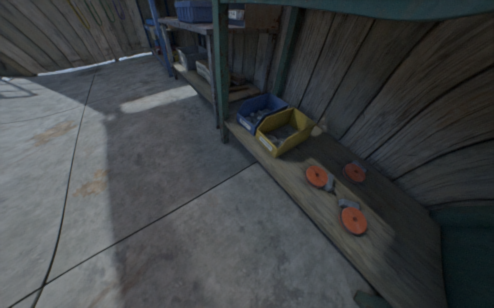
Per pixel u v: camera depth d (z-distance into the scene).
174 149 0.977
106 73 1.940
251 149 0.720
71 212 0.629
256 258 0.584
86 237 0.565
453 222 0.460
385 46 0.472
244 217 0.704
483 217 0.411
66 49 1.829
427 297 0.349
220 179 0.844
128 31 2.158
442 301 0.348
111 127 1.097
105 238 0.575
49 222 0.588
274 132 0.801
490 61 0.344
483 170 0.410
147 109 1.291
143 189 0.763
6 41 1.583
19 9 1.513
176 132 1.095
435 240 0.447
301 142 0.773
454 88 0.390
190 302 0.463
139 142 1.001
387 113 0.565
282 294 0.496
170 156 0.934
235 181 0.841
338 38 0.598
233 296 0.487
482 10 0.125
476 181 0.427
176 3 0.785
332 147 0.766
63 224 0.588
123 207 0.683
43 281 0.463
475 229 0.428
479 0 0.124
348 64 0.618
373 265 0.393
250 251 0.602
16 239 0.542
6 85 1.548
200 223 0.671
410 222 0.489
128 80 1.746
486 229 0.416
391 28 0.437
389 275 0.374
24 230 0.563
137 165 0.867
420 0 0.140
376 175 0.648
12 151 0.861
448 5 0.132
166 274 0.517
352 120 0.719
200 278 0.521
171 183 0.803
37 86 1.596
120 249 0.555
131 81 1.723
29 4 1.518
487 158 0.397
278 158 0.690
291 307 0.466
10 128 1.020
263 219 0.702
